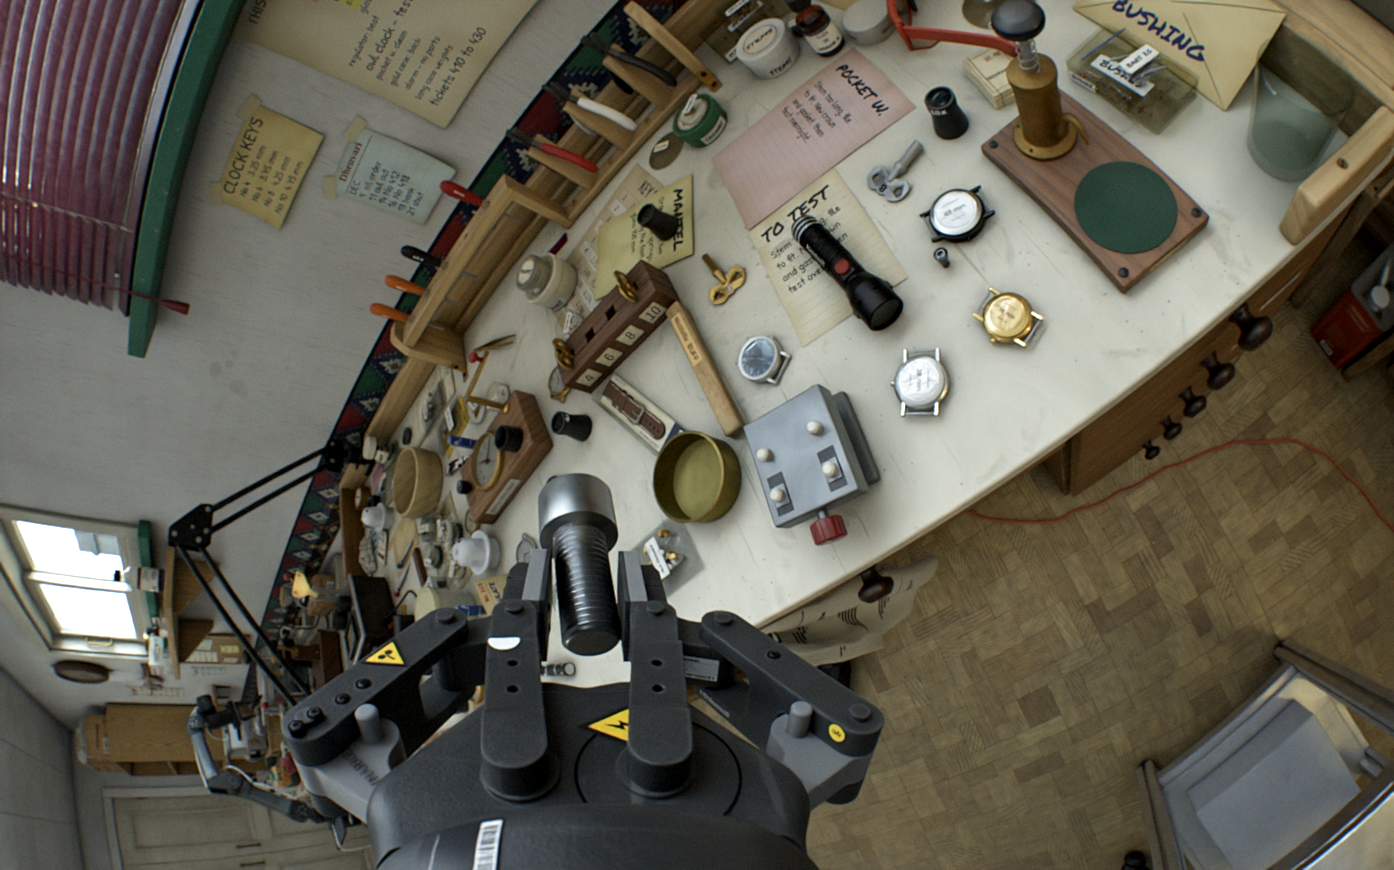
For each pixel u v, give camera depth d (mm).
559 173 603
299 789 1561
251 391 746
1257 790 482
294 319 686
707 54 567
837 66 442
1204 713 725
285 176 509
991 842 933
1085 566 955
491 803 76
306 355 751
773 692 120
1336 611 579
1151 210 254
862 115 417
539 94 586
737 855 53
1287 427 707
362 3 394
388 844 63
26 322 390
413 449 774
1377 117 124
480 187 665
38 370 450
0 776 656
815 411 351
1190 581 806
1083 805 834
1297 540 665
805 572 390
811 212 436
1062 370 297
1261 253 215
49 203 299
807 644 573
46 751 1162
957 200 343
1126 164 265
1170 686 787
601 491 200
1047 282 309
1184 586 812
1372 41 113
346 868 2554
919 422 354
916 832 1046
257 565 1166
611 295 523
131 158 341
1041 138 292
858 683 1226
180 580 962
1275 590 681
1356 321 513
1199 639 769
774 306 446
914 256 373
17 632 812
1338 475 618
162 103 319
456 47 487
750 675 126
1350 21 121
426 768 80
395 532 891
